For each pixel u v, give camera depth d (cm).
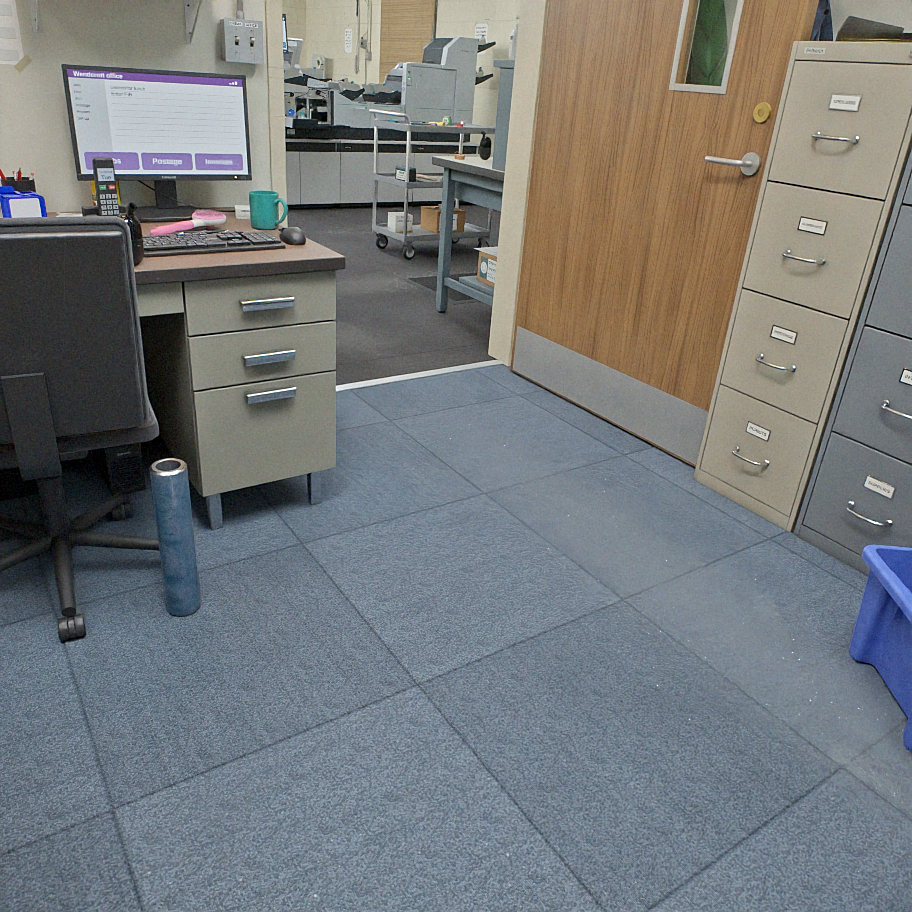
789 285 213.5
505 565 203.1
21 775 133.7
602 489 245.4
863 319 197.9
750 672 171.7
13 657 159.4
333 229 608.0
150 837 124.9
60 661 159.4
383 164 701.1
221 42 222.5
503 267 335.3
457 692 159.8
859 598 200.7
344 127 636.8
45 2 196.3
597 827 132.8
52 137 209.3
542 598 191.2
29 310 133.9
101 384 146.3
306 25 1075.3
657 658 173.8
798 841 132.8
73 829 125.1
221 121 218.1
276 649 167.6
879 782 145.8
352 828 129.2
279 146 243.7
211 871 120.4
